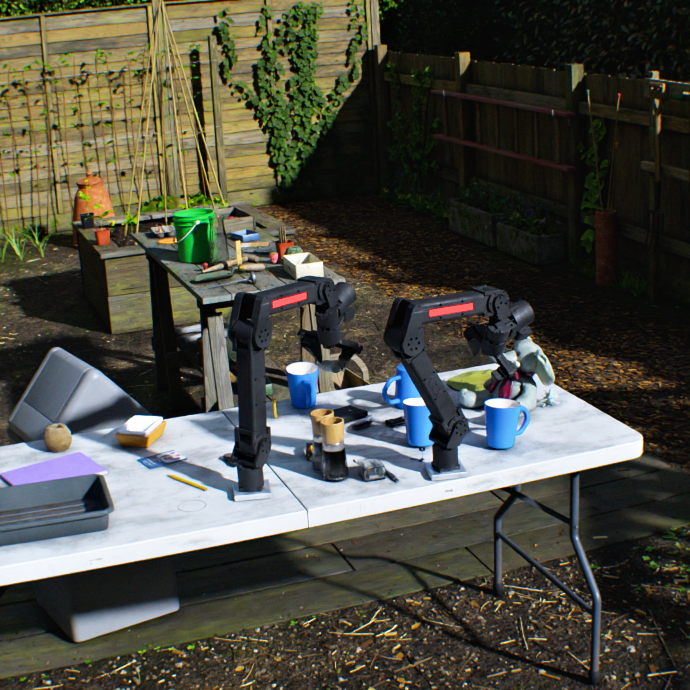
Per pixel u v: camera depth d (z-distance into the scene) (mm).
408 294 7572
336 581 4057
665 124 6811
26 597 4033
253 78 10417
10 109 9552
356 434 3270
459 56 9080
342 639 3694
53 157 9984
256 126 10534
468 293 2903
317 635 3727
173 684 3489
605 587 3900
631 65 9369
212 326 4759
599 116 7461
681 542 4159
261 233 5663
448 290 7628
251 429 2876
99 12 9831
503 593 3916
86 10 9761
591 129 7562
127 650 3680
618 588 3887
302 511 2825
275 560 4231
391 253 8677
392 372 6129
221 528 2764
